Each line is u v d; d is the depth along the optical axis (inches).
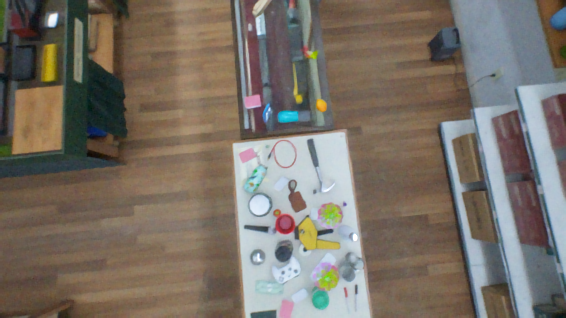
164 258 97.14
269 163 66.14
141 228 98.76
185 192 100.85
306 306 61.07
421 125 105.06
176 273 96.36
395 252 97.66
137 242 97.98
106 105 93.36
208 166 102.39
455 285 95.95
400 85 107.60
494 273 92.11
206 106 106.12
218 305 94.74
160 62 108.91
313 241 61.69
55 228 98.70
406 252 97.67
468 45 106.27
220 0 113.31
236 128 104.71
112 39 104.93
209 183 101.37
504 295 82.58
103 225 98.89
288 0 80.06
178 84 107.46
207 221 99.20
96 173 101.88
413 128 104.87
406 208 100.09
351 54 109.63
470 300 95.16
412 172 102.20
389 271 96.62
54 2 78.08
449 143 99.14
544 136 67.35
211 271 96.49
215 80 107.77
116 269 96.52
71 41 77.56
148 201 100.30
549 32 68.00
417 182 101.60
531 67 81.16
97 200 100.30
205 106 106.09
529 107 68.52
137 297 95.08
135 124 104.87
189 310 94.46
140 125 104.81
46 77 73.72
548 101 66.81
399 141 104.04
